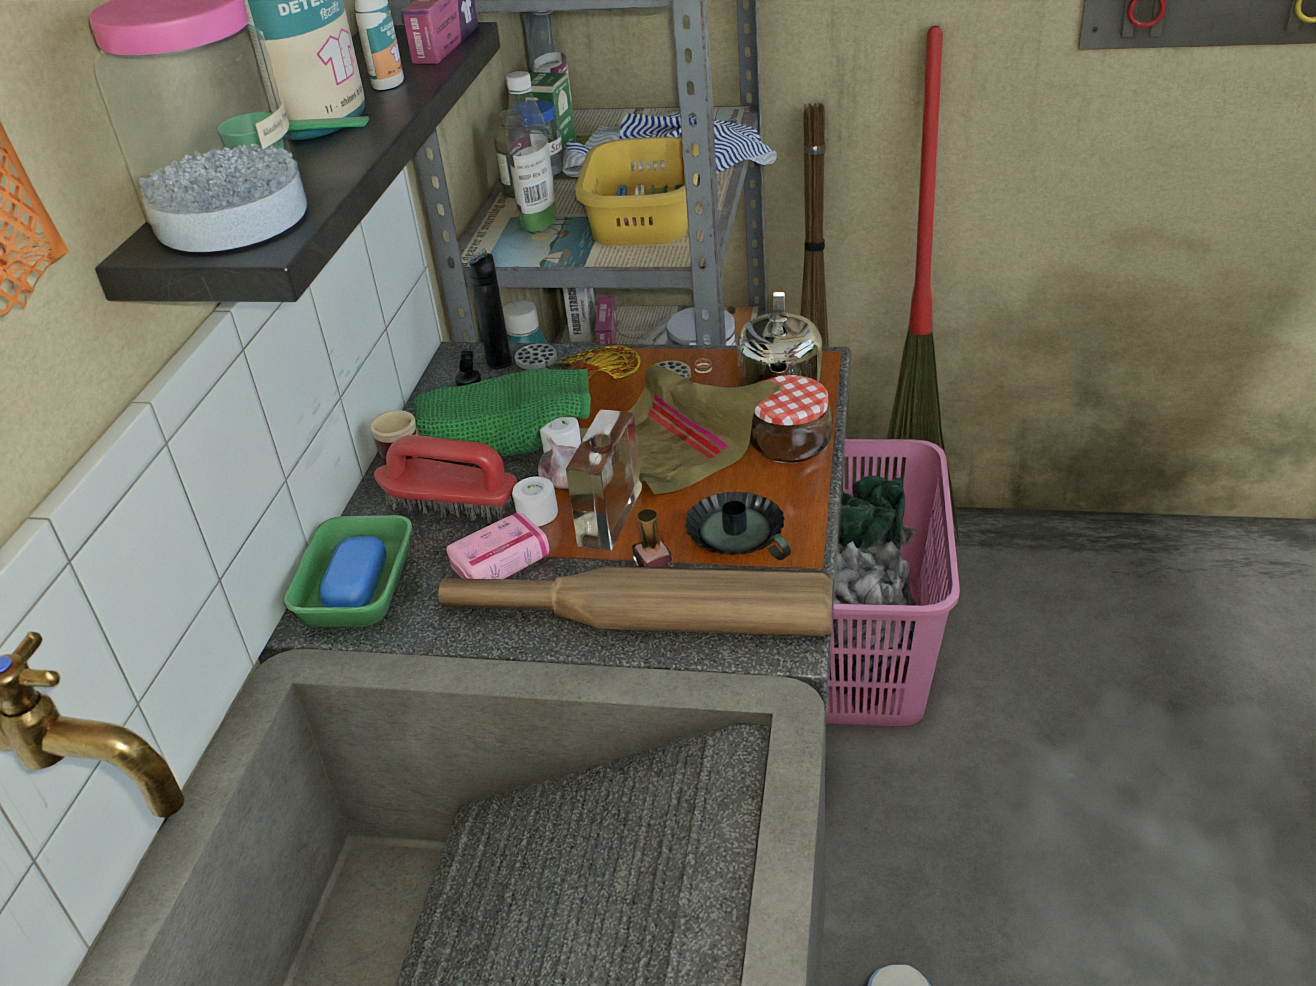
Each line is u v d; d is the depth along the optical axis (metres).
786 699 1.087
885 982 1.699
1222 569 2.325
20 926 0.860
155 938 0.943
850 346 2.348
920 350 2.222
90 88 0.937
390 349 1.473
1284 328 2.189
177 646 1.043
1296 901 1.763
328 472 1.318
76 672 0.911
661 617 1.149
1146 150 2.038
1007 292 2.230
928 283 2.163
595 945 0.972
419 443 1.306
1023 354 2.301
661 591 1.163
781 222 2.216
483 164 1.851
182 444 1.040
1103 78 1.979
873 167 2.128
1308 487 2.379
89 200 0.940
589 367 1.536
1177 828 1.876
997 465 2.460
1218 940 1.724
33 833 0.870
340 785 1.238
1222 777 1.945
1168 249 2.134
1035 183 2.101
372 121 1.158
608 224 1.657
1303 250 2.098
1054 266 2.186
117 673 0.961
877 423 2.444
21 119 0.863
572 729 1.131
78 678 0.914
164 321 1.043
